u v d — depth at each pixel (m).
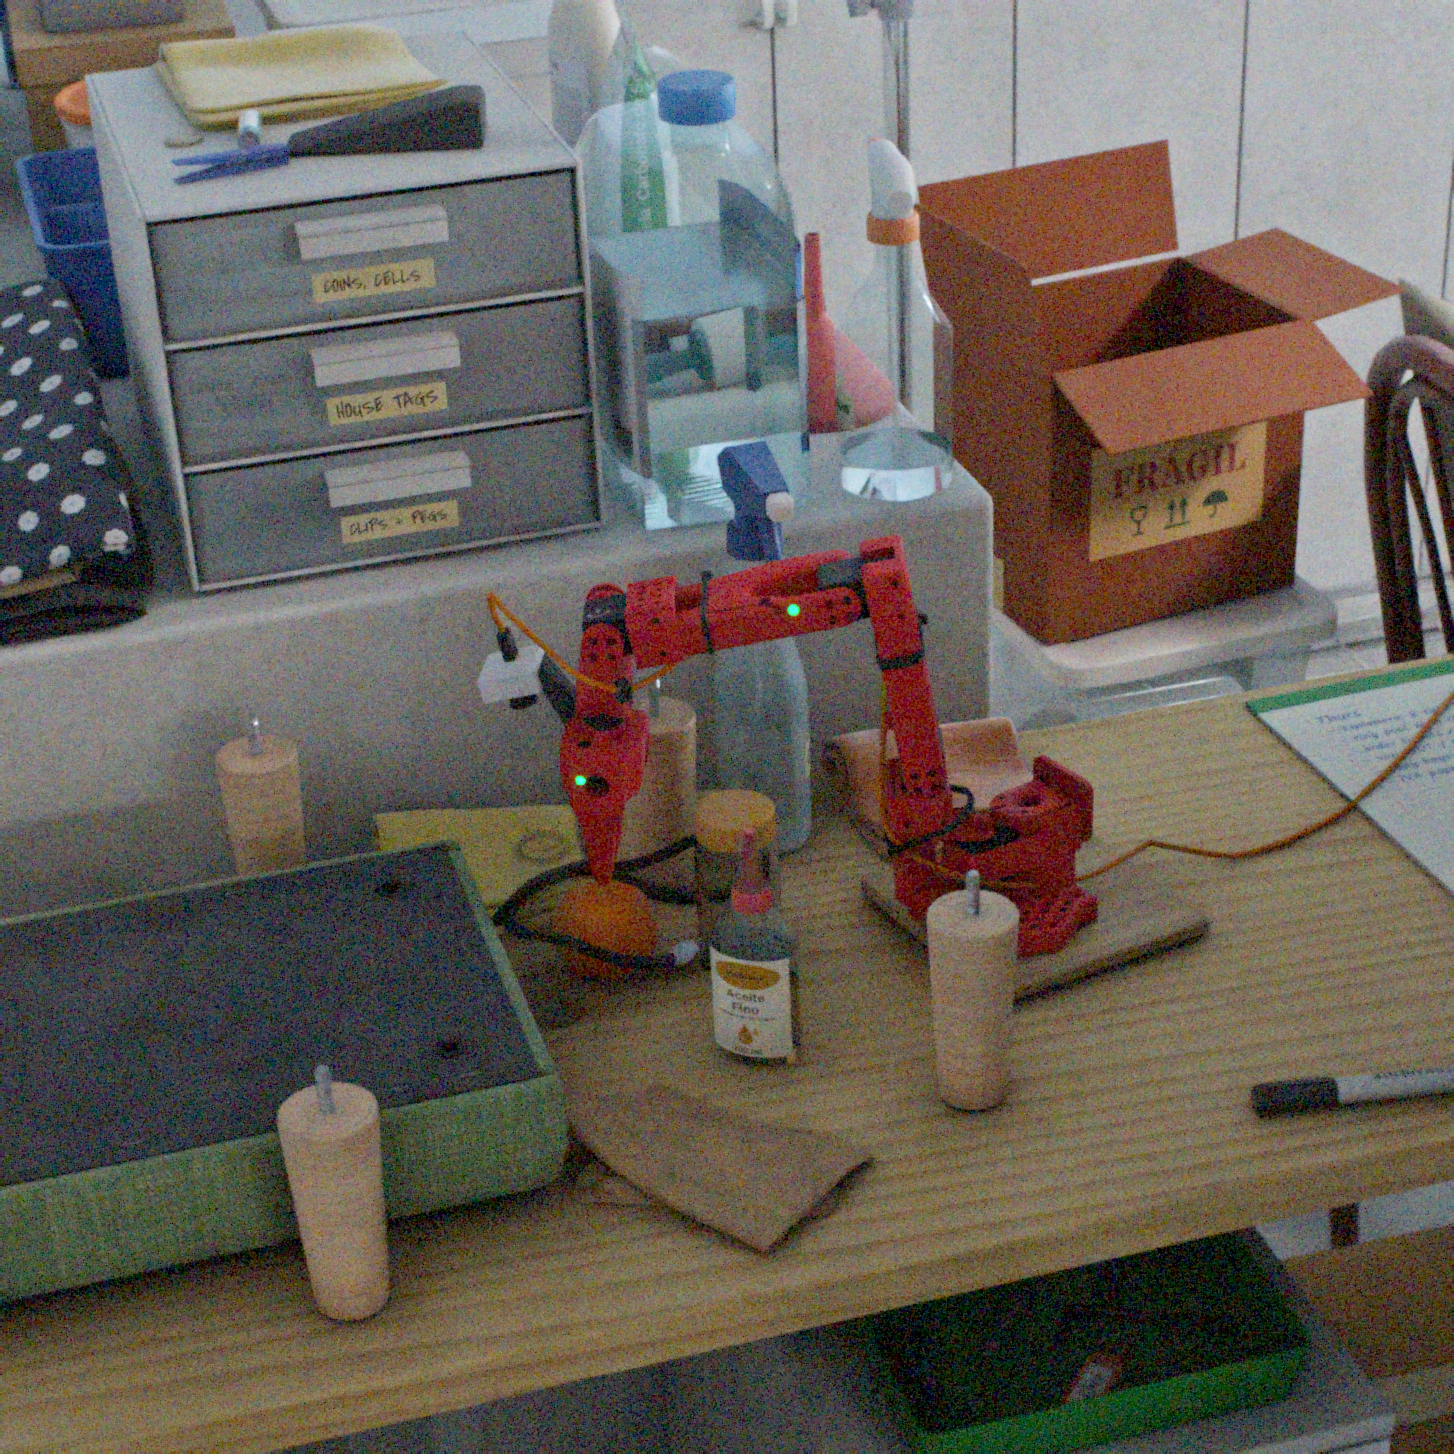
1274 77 3.449
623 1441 2.159
